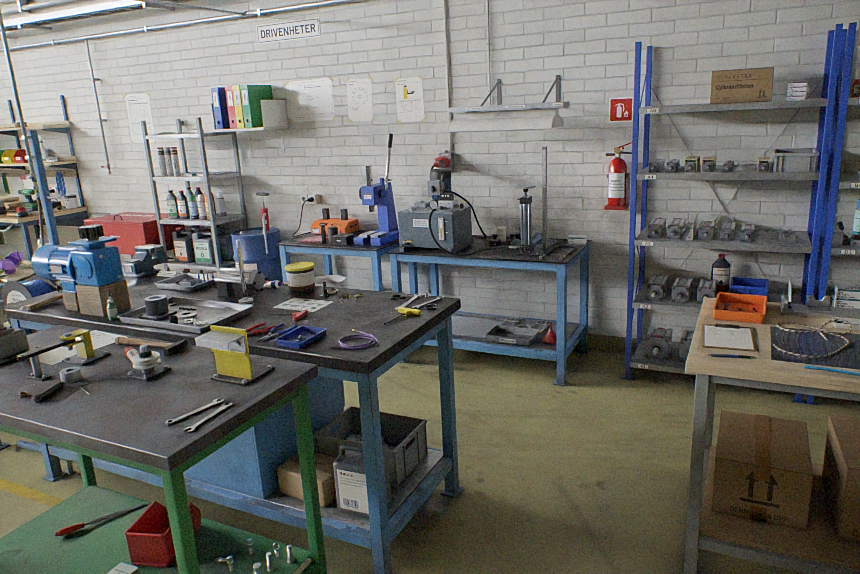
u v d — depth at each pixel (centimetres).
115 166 619.3
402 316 254.2
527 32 416.7
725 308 254.4
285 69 505.7
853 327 225.6
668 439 328.4
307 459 214.8
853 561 207.2
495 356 448.1
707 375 207.6
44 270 283.7
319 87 496.1
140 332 257.1
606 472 302.5
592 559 246.0
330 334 238.1
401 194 488.5
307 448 214.0
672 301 383.5
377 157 489.5
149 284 325.7
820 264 373.1
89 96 610.5
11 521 289.7
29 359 229.2
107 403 189.6
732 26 365.8
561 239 435.9
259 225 558.5
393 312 259.8
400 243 426.4
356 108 486.5
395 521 244.0
